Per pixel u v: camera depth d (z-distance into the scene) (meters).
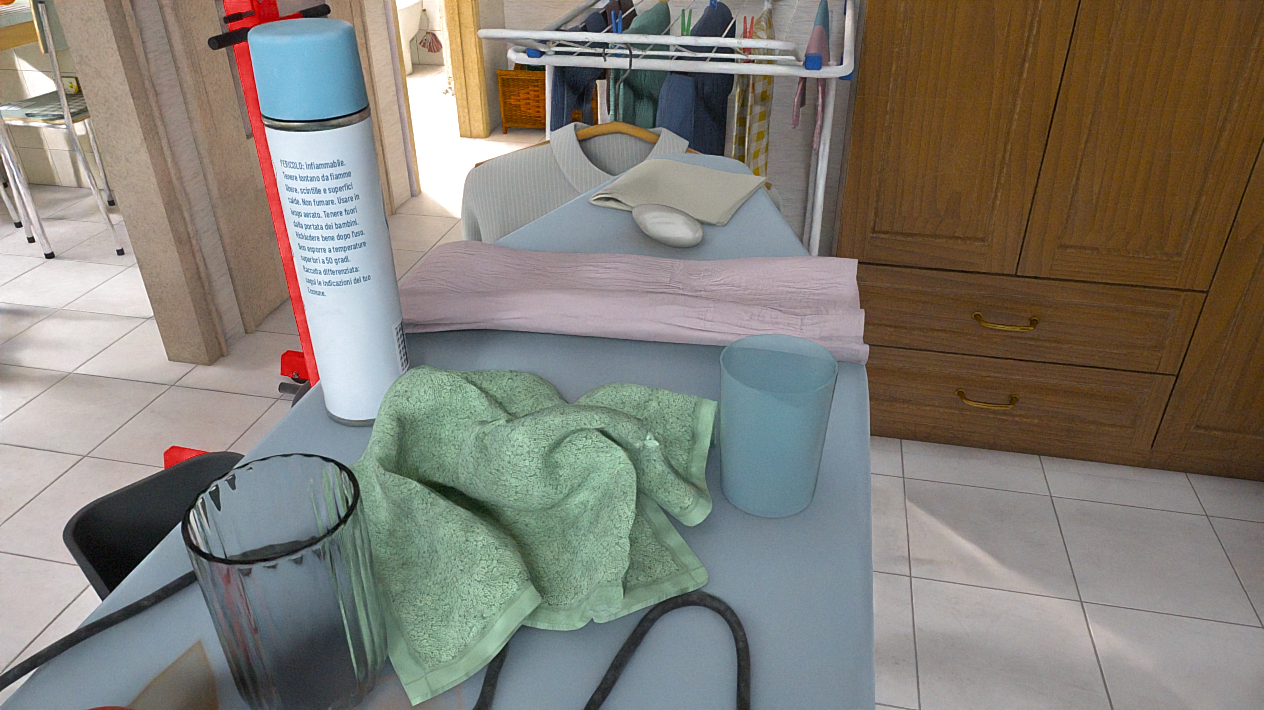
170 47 2.097
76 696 0.387
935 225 1.735
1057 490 1.889
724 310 0.627
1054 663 1.498
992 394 1.888
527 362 0.629
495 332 0.667
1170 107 1.538
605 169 1.250
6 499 1.881
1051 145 1.610
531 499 0.444
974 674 1.480
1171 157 1.578
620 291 0.644
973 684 1.462
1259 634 1.549
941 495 1.877
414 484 0.435
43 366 2.349
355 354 0.535
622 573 0.404
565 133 1.207
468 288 0.714
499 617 0.397
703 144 1.628
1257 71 1.482
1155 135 1.566
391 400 0.470
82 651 0.409
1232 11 1.447
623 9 1.827
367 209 0.501
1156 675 1.476
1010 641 1.539
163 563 0.458
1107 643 1.534
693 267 0.750
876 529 1.787
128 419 2.135
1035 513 1.826
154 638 0.415
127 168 2.084
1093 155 1.609
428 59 5.337
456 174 3.644
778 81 2.222
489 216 1.273
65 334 2.499
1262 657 1.506
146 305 2.649
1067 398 1.856
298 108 0.459
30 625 1.581
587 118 1.621
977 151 1.644
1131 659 1.505
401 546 0.453
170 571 0.453
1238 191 1.581
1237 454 1.836
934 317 1.828
